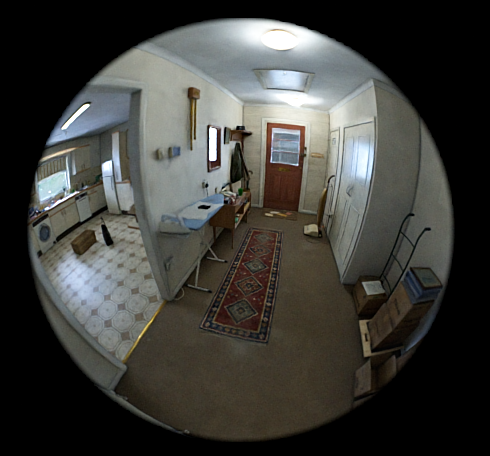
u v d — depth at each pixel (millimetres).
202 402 788
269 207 4247
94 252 2383
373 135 1200
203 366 1111
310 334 1389
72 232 2981
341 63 782
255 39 700
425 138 791
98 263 2142
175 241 1775
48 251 2111
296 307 1715
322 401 718
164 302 1713
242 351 1272
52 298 418
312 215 3983
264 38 612
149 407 619
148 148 1137
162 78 944
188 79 1278
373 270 1773
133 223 1740
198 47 795
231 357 1214
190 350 1243
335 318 1516
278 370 1082
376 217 1505
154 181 1309
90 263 2104
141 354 1093
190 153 1773
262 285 2026
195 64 1153
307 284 2022
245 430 558
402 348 839
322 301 1756
